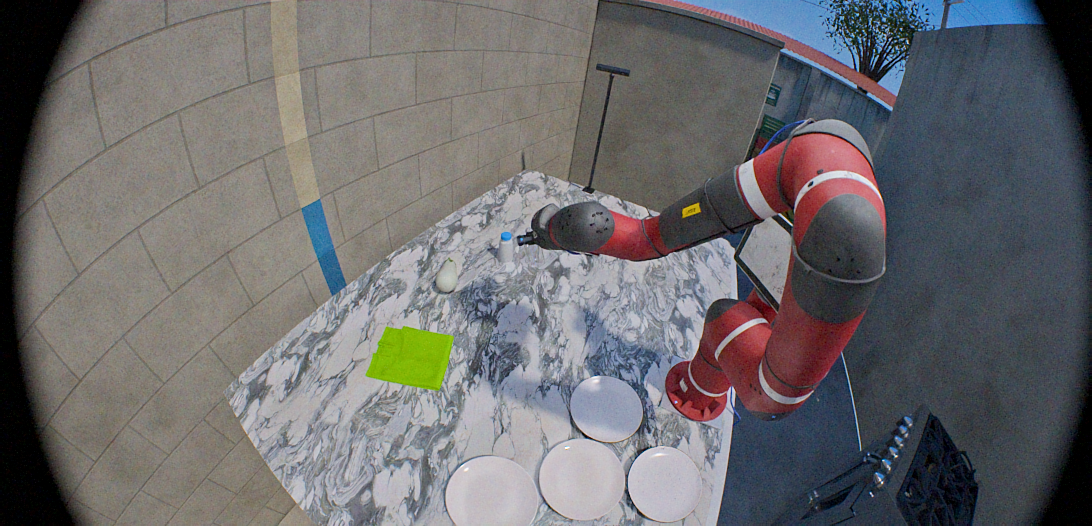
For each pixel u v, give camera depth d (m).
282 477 0.456
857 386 1.814
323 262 0.899
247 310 0.650
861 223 0.183
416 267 1.100
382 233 1.126
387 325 0.879
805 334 0.275
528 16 1.312
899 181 1.836
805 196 0.243
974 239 0.856
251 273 0.641
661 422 0.765
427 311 0.951
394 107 0.926
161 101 0.245
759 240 0.596
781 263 0.538
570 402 0.766
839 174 0.212
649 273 1.271
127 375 0.258
